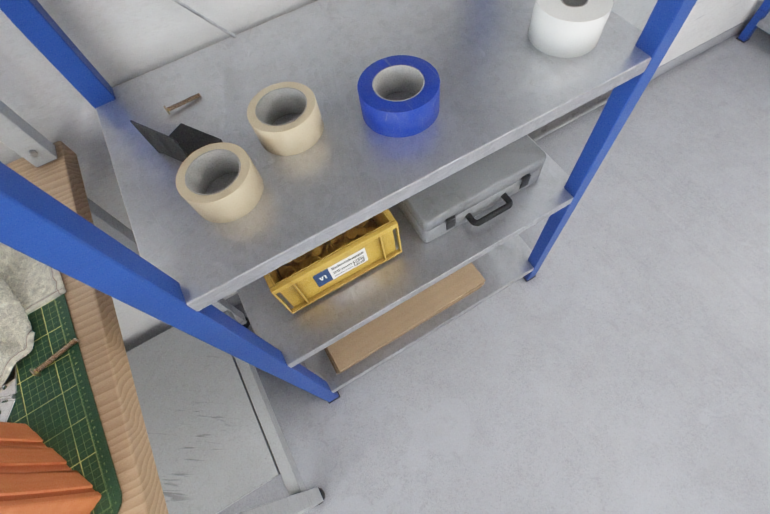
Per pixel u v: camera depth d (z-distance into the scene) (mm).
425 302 1326
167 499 1084
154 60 731
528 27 693
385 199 556
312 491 1140
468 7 729
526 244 1431
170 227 557
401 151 588
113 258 386
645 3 1394
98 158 817
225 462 1116
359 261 896
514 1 728
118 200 917
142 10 662
